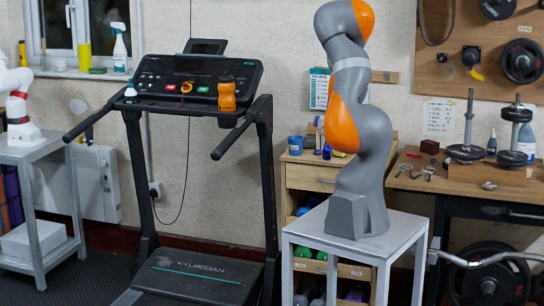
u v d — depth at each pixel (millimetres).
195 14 3333
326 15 2383
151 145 3664
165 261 3409
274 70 3287
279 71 3280
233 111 2841
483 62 2916
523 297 2798
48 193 3905
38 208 3973
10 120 3398
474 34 2891
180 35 3398
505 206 2570
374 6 3023
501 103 2962
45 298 3458
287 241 2431
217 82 2994
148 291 3256
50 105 3821
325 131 2308
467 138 2647
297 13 3156
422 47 2990
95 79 3656
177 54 3131
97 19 5231
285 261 2463
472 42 2905
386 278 2241
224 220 3656
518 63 2734
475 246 2836
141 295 3243
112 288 3578
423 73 3026
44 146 3402
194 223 3729
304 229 2421
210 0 3283
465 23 2890
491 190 2575
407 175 2745
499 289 2830
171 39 3422
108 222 3938
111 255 3948
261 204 3547
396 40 3039
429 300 2810
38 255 3443
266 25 3227
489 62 2907
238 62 3035
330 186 2894
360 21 2383
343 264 3004
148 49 3485
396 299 3420
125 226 3886
